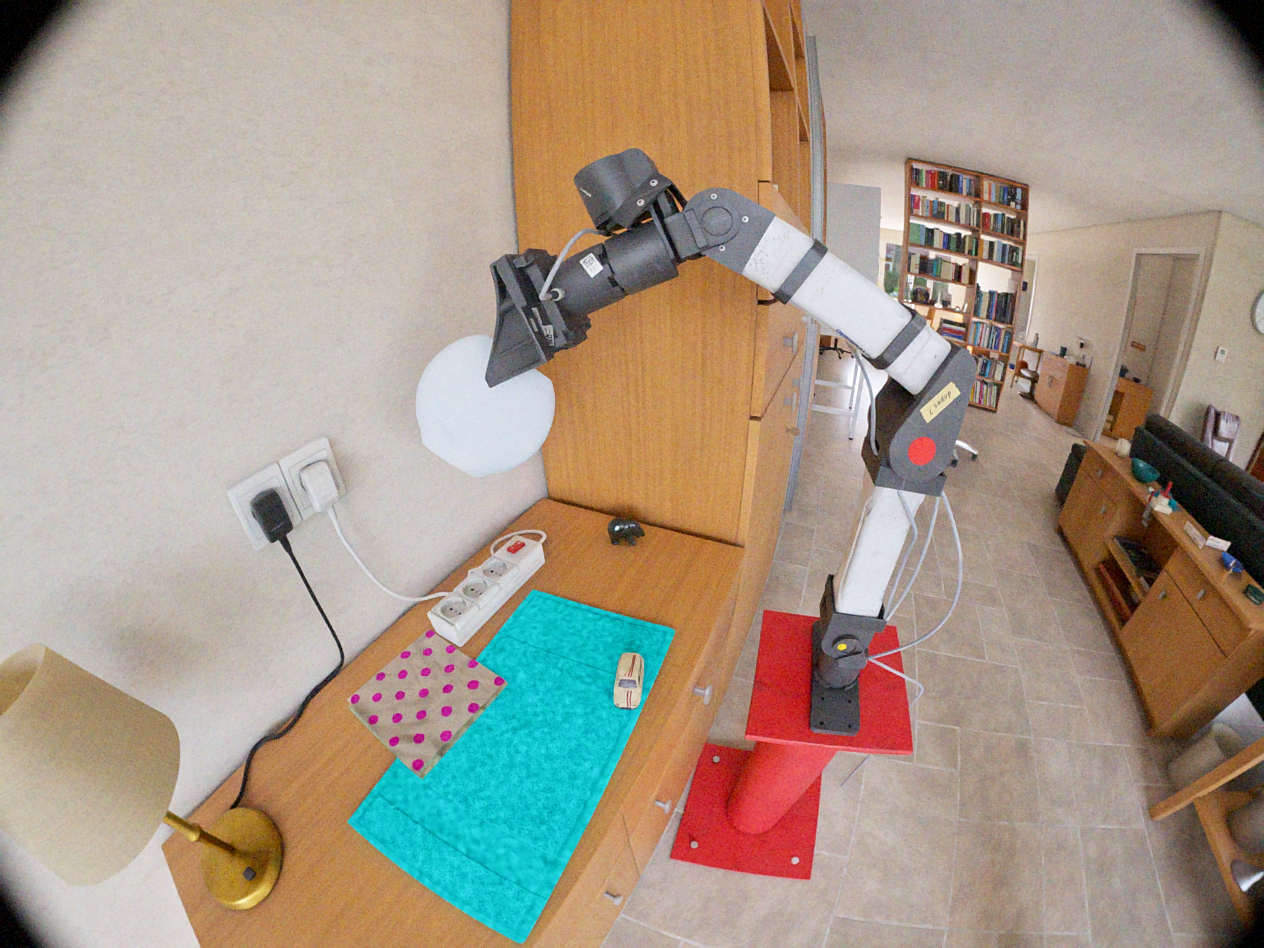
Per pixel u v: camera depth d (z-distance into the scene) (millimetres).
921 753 923
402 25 269
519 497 800
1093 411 2906
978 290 3134
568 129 479
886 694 484
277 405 348
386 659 484
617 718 423
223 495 302
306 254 325
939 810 749
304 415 383
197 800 229
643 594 604
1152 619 776
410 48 300
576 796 341
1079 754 700
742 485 657
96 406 156
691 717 621
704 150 431
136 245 150
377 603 525
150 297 181
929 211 3003
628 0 327
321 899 196
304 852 233
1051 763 725
